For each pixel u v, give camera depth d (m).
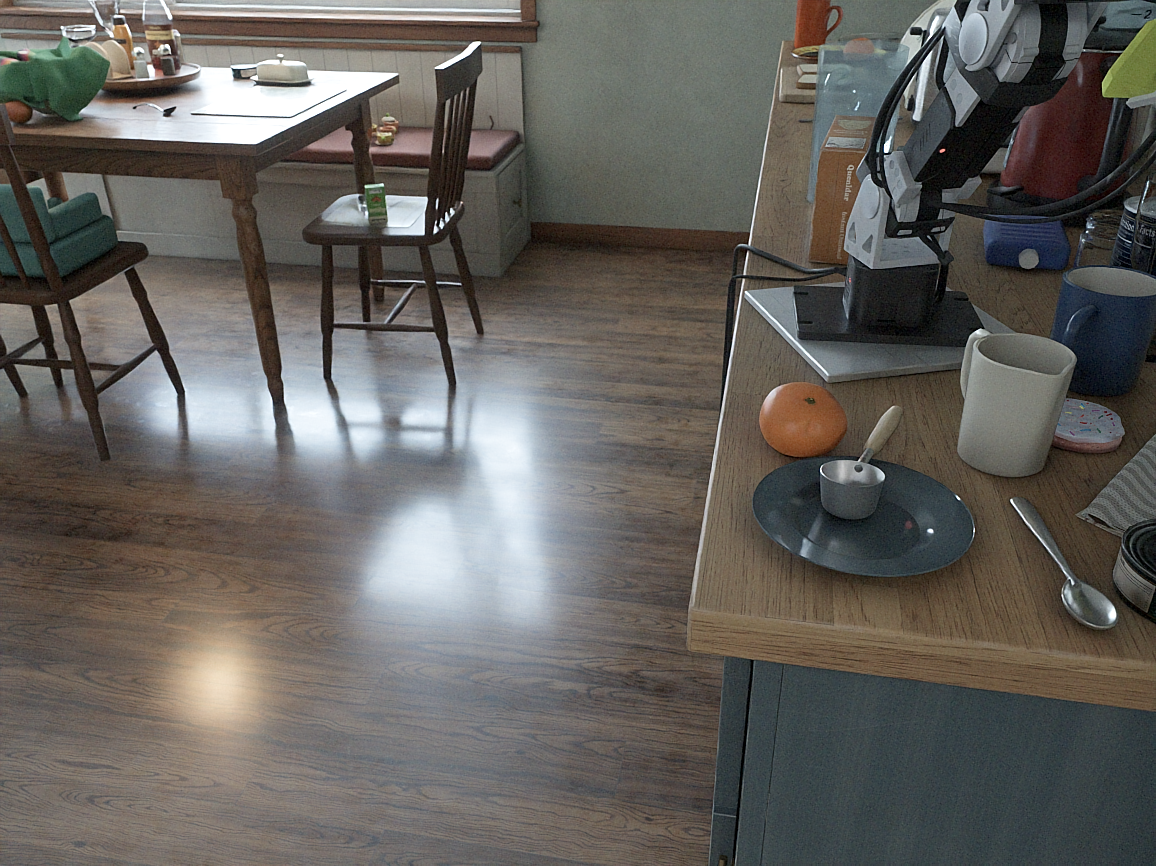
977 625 0.623
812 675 0.659
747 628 0.638
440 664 1.927
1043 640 0.611
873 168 0.915
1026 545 0.696
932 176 0.882
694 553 2.233
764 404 0.807
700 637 0.650
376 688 1.872
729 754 0.744
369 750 1.740
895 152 0.903
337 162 3.690
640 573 2.171
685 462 2.579
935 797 0.689
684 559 2.214
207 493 2.473
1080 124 1.268
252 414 2.836
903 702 0.655
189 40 4.009
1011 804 0.679
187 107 2.823
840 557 0.665
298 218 3.847
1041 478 0.773
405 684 1.880
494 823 1.604
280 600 2.104
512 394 2.929
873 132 0.891
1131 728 0.629
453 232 3.114
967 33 0.772
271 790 1.667
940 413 0.867
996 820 0.688
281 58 3.109
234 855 1.559
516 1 3.854
